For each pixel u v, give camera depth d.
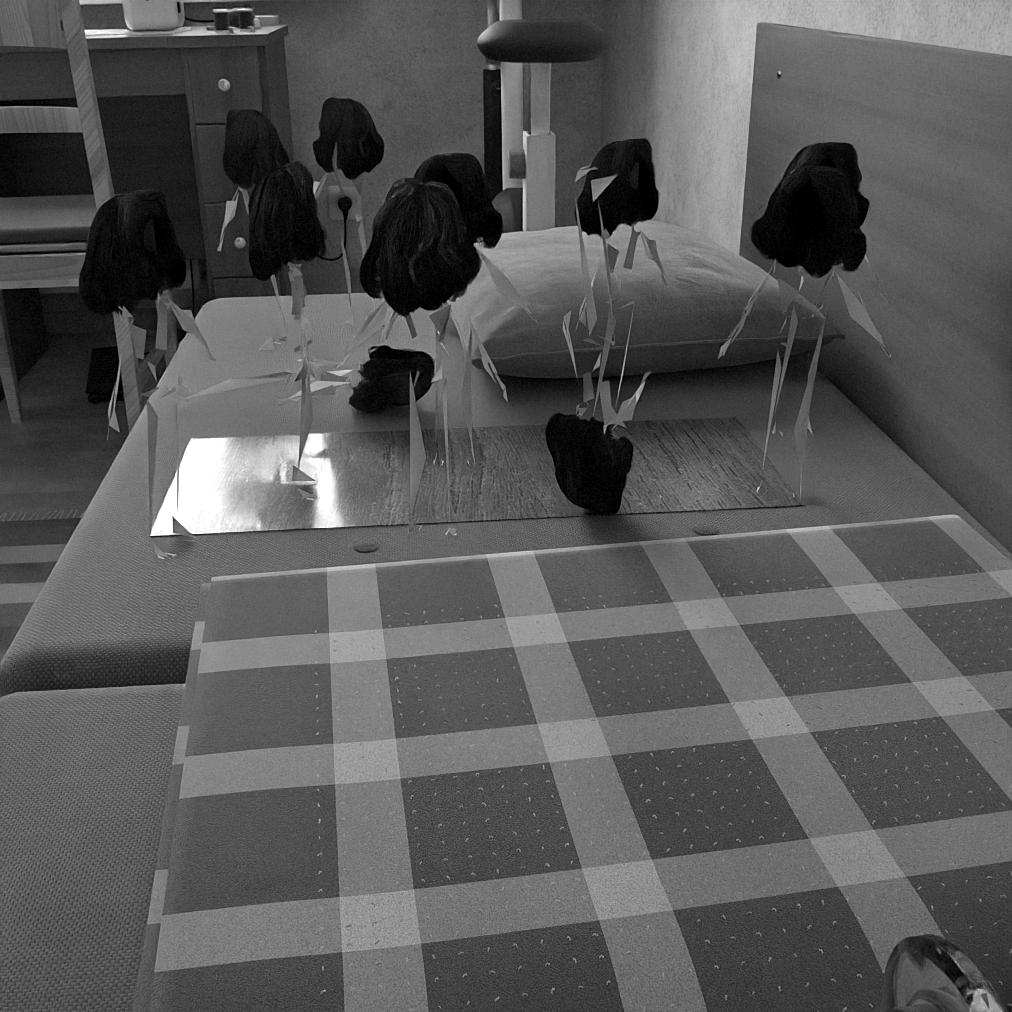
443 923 0.516
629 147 0.969
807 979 0.487
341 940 0.506
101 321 2.933
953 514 0.939
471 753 0.631
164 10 2.259
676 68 2.047
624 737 0.643
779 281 0.897
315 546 0.894
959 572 0.814
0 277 1.886
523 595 0.787
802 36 1.347
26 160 2.600
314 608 0.771
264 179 0.858
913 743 0.635
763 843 0.563
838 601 0.780
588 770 0.617
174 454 1.066
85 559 0.875
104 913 0.543
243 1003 0.472
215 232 2.305
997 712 0.661
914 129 1.064
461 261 0.791
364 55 2.721
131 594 0.826
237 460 1.049
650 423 1.128
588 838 0.568
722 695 0.680
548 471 1.022
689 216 2.009
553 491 0.983
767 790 0.600
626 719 0.659
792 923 0.514
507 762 0.624
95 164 1.799
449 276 0.790
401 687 0.690
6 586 1.703
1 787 0.628
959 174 0.981
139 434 1.120
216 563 0.869
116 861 0.575
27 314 2.658
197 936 0.506
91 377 2.460
